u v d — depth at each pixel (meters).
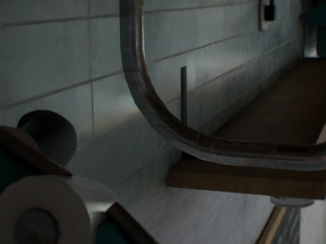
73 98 0.639
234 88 1.338
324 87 1.721
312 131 1.182
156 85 0.873
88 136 0.676
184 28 0.982
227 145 0.529
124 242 0.062
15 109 0.538
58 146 0.096
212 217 1.247
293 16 2.146
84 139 0.667
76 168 0.653
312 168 0.510
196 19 1.042
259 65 1.597
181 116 0.990
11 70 0.529
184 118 0.999
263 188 0.899
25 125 0.097
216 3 1.160
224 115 1.264
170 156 0.948
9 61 0.526
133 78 0.541
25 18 0.546
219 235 1.311
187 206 1.076
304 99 1.534
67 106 0.627
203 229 1.185
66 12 0.615
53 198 0.061
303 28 2.429
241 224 1.523
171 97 0.938
